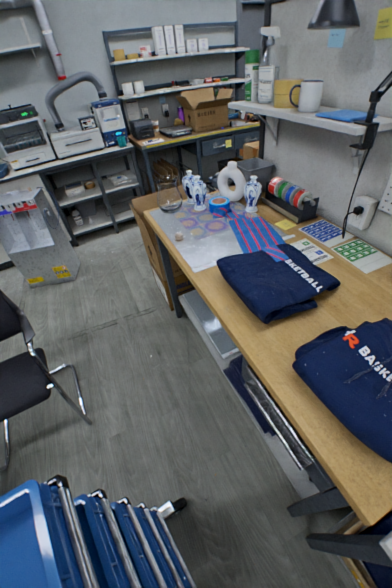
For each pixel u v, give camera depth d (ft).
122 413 5.055
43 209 6.875
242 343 2.475
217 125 8.996
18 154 7.417
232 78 9.877
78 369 5.853
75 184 9.081
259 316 2.464
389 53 2.332
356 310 2.642
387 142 2.742
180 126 9.114
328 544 2.604
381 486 1.577
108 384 5.530
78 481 4.240
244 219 4.080
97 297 7.553
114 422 4.938
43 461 4.494
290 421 2.037
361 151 3.026
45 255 7.391
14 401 3.742
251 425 4.709
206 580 3.254
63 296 7.717
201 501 3.937
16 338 6.669
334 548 2.477
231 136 9.269
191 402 5.115
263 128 4.438
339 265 3.169
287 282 2.651
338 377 1.918
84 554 1.175
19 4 6.063
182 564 2.732
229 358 5.005
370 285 2.882
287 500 3.847
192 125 8.890
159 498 4.004
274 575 3.233
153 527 2.552
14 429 4.943
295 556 3.356
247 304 2.594
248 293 2.576
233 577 3.256
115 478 4.247
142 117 9.589
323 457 1.740
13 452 4.627
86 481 4.235
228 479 4.127
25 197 6.493
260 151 4.769
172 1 7.637
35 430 4.910
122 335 6.464
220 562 3.385
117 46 7.859
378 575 2.628
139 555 1.852
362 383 1.869
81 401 5.202
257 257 3.021
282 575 3.224
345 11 2.035
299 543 3.456
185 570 2.691
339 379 1.910
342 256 3.289
